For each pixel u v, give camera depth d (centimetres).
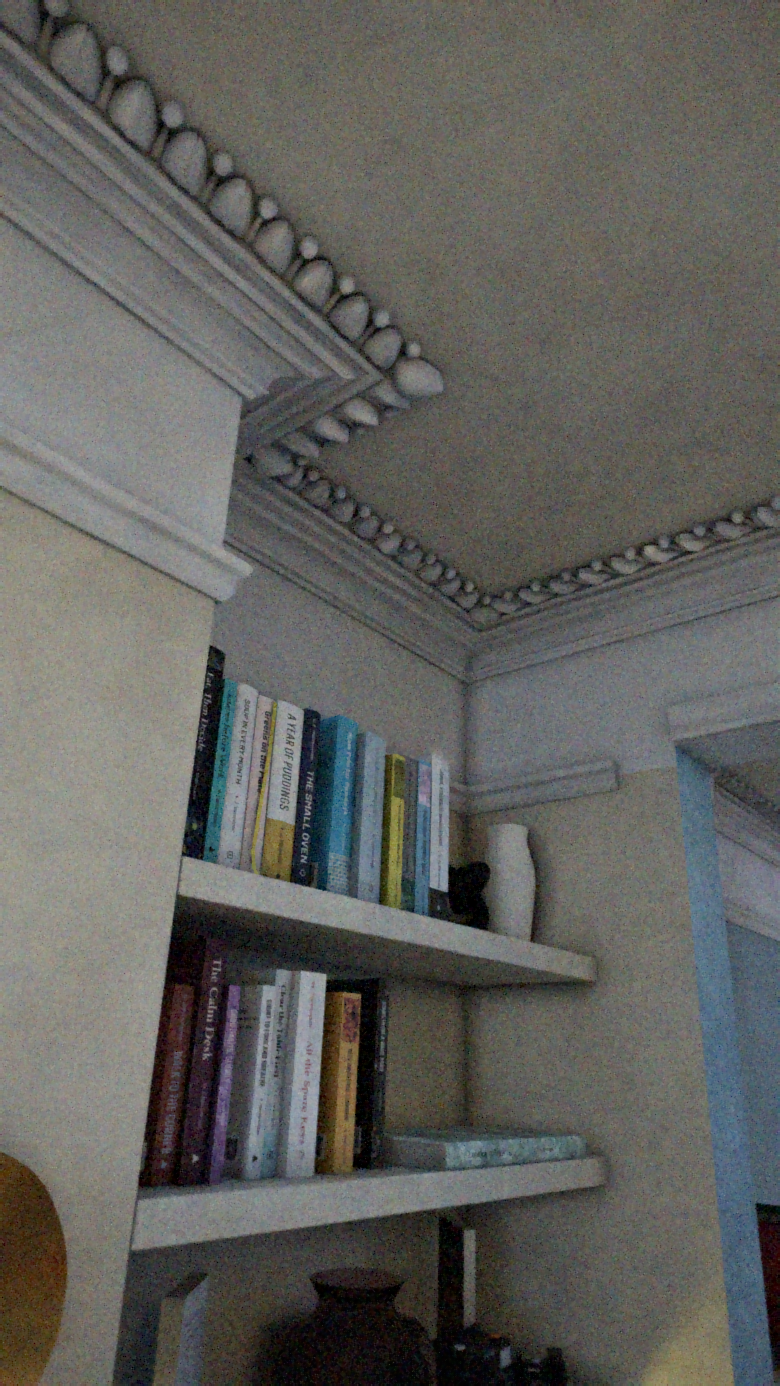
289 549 162.7
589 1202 149.3
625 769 172.0
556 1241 150.6
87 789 88.0
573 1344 143.4
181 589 103.7
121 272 104.7
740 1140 149.3
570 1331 144.4
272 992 109.4
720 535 155.3
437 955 133.9
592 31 83.0
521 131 92.2
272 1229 93.6
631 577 170.5
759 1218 238.4
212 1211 88.4
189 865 95.9
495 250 105.7
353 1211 103.0
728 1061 152.9
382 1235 146.0
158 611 100.2
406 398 126.7
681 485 146.1
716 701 162.2
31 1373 68.7
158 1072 96.3
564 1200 152.1
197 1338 104.2
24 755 83.6
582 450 138.9
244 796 110.0
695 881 159.6
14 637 85.5
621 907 163.1
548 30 83.1
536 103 89.5
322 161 96.1
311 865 121.6
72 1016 81.4
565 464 142.2
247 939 125.3
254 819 110.2
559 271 108.1
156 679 97.8
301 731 120.7
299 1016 110.6
